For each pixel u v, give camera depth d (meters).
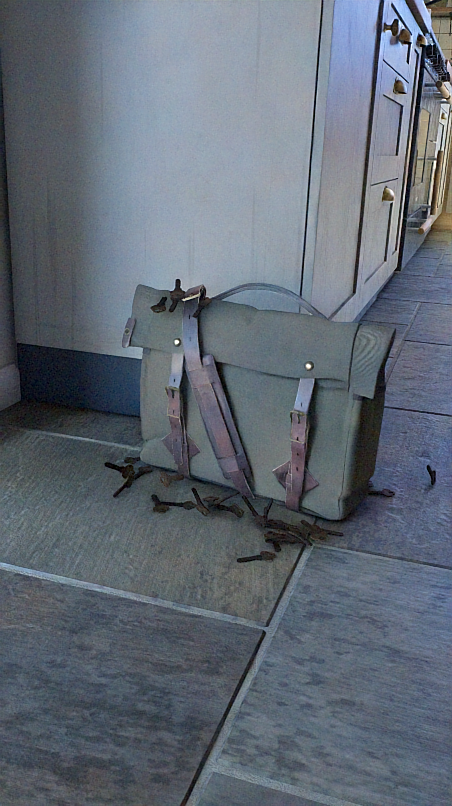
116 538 1.025
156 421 1.217
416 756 0.676
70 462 1.258
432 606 0.900
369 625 0.859
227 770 0.656
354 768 0.660
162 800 0.620
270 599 0.901
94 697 0.731
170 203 1.319
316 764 0.663
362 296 1.913
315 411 1.059
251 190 1.267
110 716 0.708
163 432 1.216
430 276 3.307
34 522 1.058
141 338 1.194
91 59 1.287
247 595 0.907
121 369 1.454
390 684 0.766
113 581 0.925
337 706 0.733
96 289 1.415
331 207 1.392
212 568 0.962
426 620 0.873
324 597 0.910
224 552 1.001
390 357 1.987
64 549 0.992
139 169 1.319
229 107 1.238
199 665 0.782
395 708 0.733
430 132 3.090
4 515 1.074
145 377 1.210
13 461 1.253
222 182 1.279
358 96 1.499
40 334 1.484
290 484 1.103
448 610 0.893
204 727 0.699
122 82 1.282
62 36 1.291
